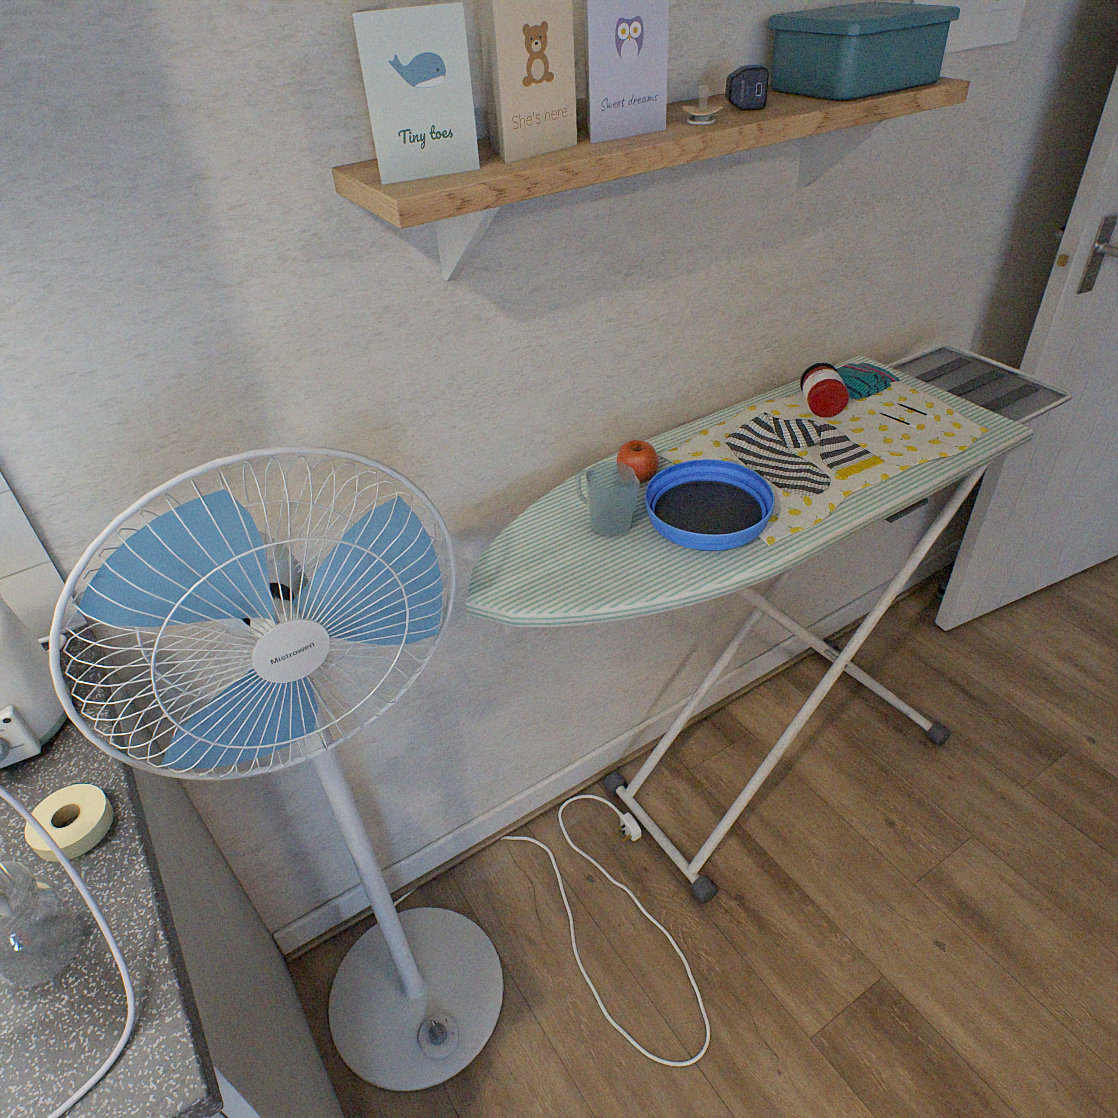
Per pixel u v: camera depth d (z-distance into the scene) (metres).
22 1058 0.598
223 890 1.133
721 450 1.277
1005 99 1.443
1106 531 2.221
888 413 1.342
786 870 1.644
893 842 1.679
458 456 1.180
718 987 1.472
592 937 1.557
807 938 1.533
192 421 0.939
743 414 1.362
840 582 2.052
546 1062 1.389
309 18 0.796
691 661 1.845
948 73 1.329
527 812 1.762
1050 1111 1.288
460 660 1.410
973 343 1.814
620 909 1.598
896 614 2.210
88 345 0.838
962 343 1.788
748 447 1.257
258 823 1.342
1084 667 2.024
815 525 1.114
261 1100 0.739
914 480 1.187
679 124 0.959
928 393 1.390
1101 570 2.306
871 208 1.395
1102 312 1.643
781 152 1.219
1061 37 1.440
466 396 1.134
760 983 1.473
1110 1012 1.398
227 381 0.938
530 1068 1.382
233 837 1.326
